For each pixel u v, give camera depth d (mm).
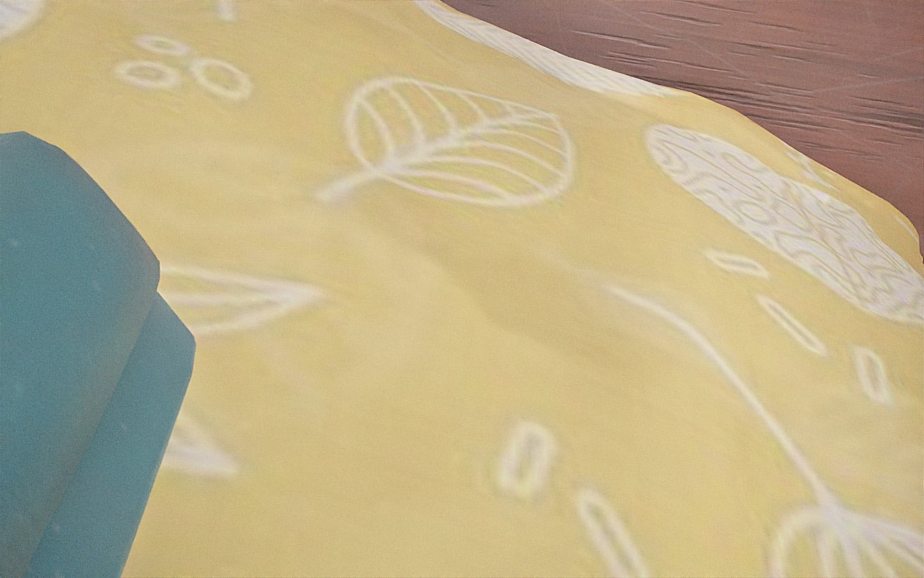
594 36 158
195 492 66
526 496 75
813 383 101
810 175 151
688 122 147
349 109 109
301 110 105
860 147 163
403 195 100
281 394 75
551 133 122
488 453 77
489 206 104
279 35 115
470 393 81
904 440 99
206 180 91
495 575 69
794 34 156
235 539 64
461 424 79
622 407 85
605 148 126
